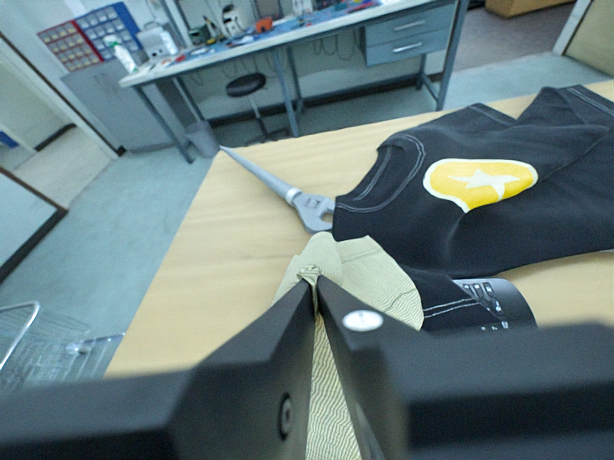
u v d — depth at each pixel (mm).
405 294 185
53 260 1827
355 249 229
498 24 2678
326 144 412
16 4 1948
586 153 268
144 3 1888
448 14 1329
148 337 256
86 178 2662
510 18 2705
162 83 2188
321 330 94
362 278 203
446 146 300
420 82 2110
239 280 275
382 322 50
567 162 249
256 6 1690
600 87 339
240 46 1477
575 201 233
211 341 237
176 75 1669
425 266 219
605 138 275
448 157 287
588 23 1752
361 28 1658
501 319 171
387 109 2079
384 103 2157
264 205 349
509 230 223
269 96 2399
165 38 1733
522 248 209
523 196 251
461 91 1982
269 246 297
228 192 391
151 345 249
